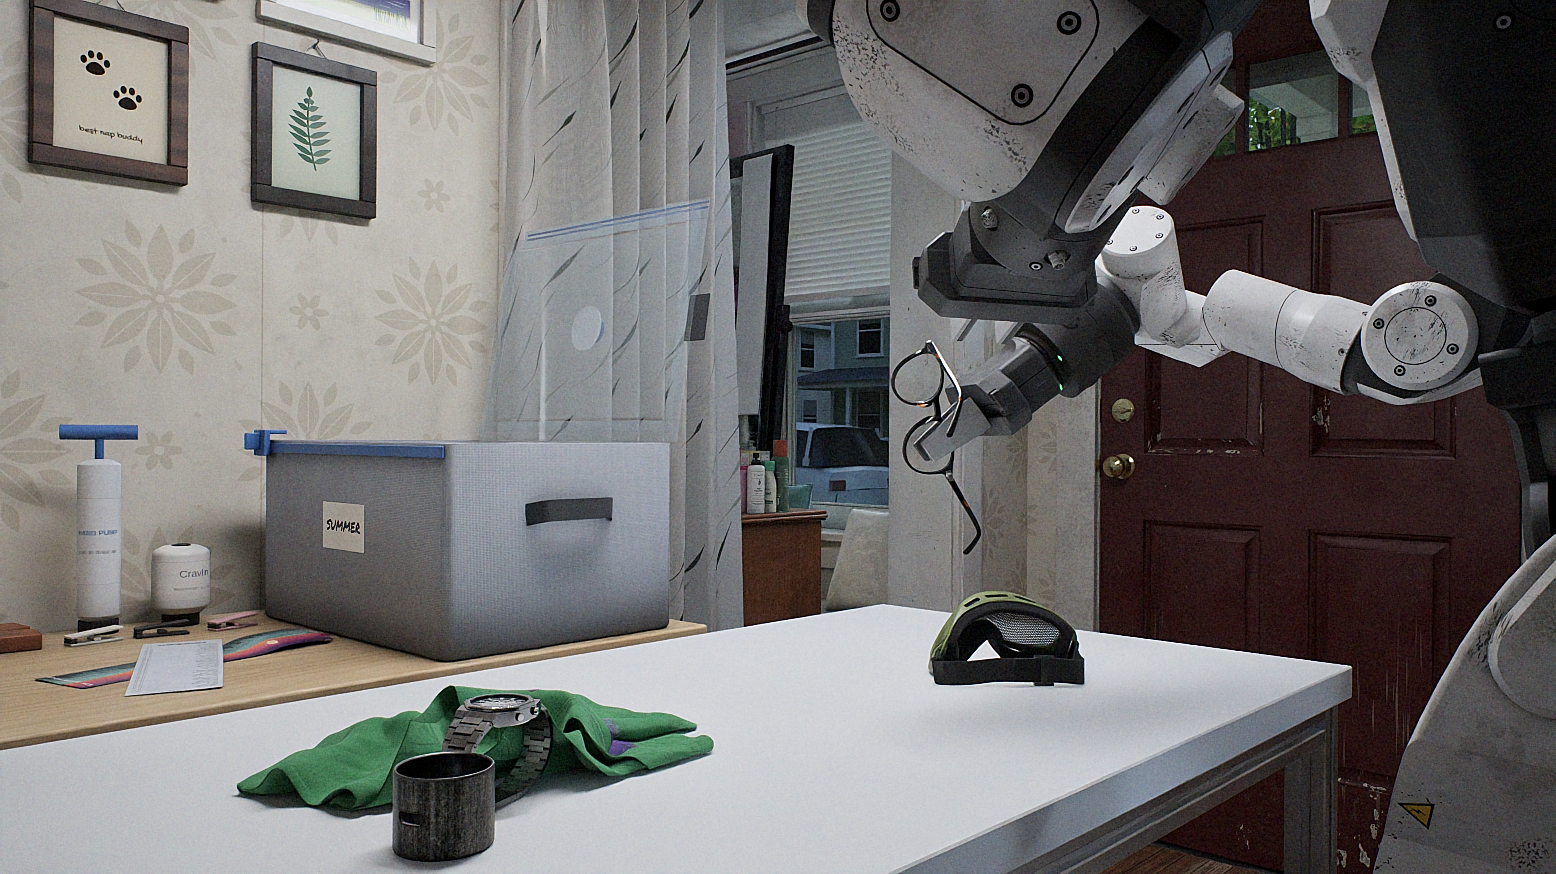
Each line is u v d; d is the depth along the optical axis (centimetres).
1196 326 103.5
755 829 67.2
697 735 88.2
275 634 130.0
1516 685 54.6
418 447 122.0
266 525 147.8
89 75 140.4
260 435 146.1
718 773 78.3
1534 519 57.9
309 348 161.8
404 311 172.6
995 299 76.2
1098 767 80.4
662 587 141.3
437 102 176.4
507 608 124.8
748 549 291.4
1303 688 106.8
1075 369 99.1
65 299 139.4
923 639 130.8
